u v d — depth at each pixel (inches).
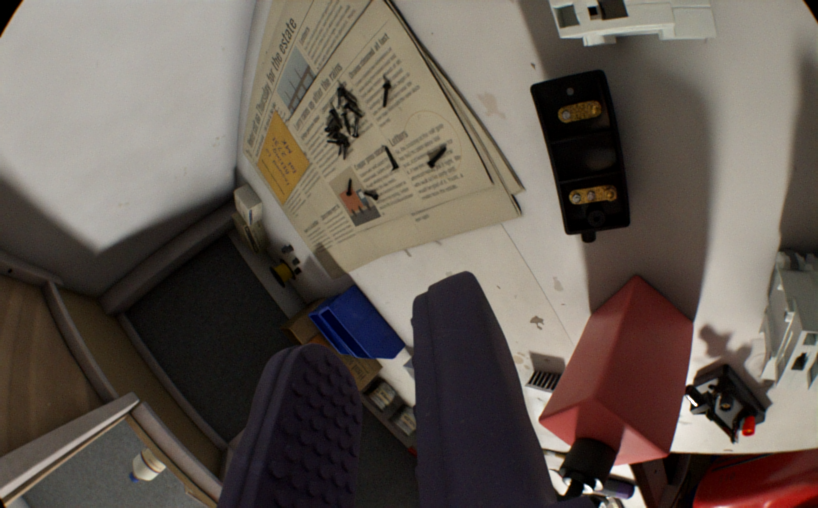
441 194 12.24
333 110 13.09
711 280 6.65
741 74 3.43
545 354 14.14
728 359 7.09
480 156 10.02
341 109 12.92
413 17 8.20
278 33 12.21
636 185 7.13
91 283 20.83
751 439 7.03
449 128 10.01
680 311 7.95
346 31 9.92
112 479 21.37
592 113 5.92
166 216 25.23
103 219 16.63
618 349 6.81
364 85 11.15
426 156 11.53
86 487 18.49
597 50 5.69
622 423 5.75
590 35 3.99
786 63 2.30
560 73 6.74
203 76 14.37
